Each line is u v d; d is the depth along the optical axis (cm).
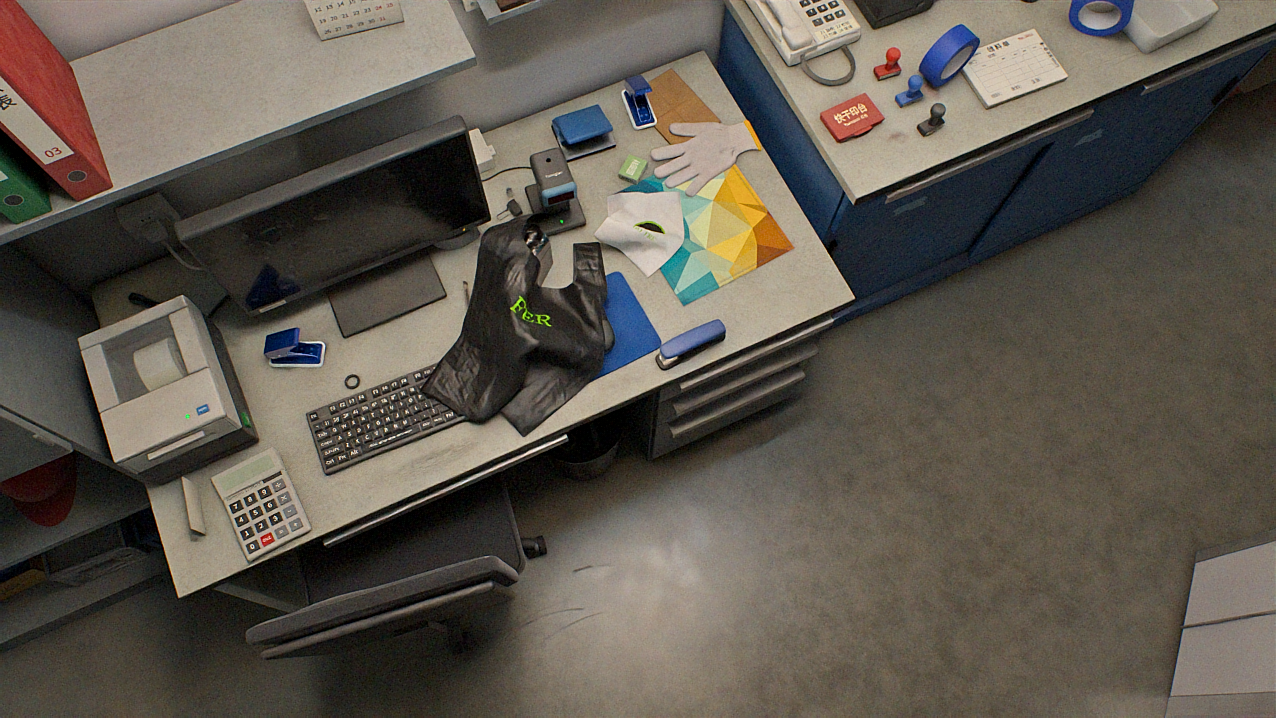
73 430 159.1
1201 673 221.2
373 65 139.1
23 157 126.8
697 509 247.2
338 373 180.0
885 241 226.6
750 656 234.0
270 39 140.7
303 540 168.4
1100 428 256.6
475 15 169.3
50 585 230.5
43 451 151.7
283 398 178.0
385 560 195.1
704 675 232.2
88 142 128.5
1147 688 232.1
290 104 136.5
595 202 194.2
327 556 195.5
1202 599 233.0
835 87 184.8
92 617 235.2
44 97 117.8
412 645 233.9
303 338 182.5
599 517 246.1
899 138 180.7
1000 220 246.9
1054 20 191.7
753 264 189.1
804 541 244.5
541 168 177.2
